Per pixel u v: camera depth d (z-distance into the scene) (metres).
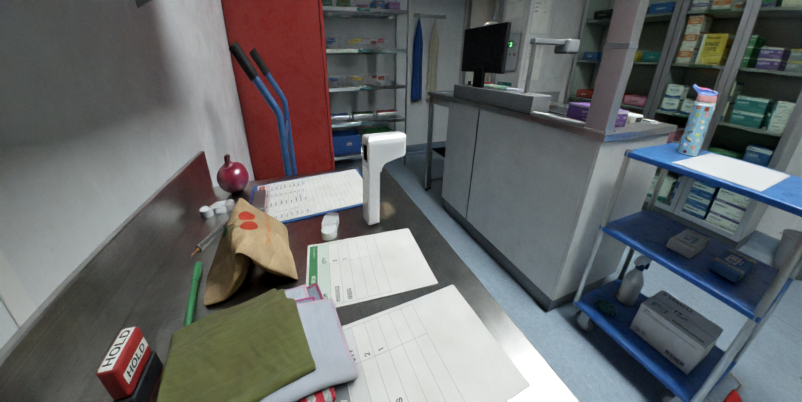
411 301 0.356
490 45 1.618
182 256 0.439
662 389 1.048
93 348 0.264
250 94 1.144
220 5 0.987
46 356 0.210
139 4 0.433
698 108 0.912
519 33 2.629
